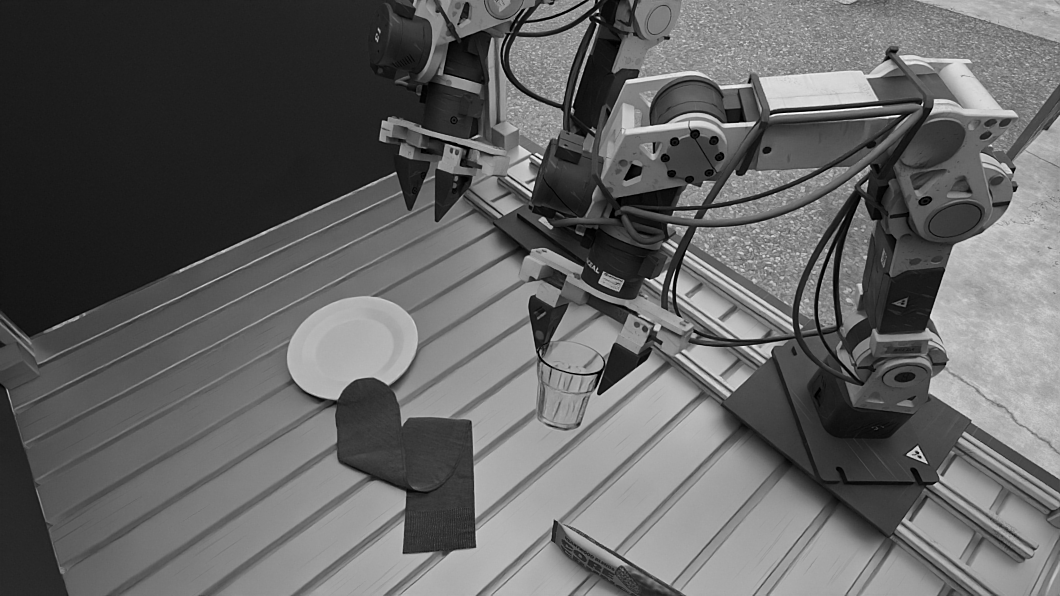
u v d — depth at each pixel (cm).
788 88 40.4
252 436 66.8
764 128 37.5
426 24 55.3
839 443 62.6
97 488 62.5
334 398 68.3
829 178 229.1
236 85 75.4
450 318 79.1
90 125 67.1
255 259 86.9
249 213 87.5
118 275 79.6
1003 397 160.1
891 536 58.8
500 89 101.9
